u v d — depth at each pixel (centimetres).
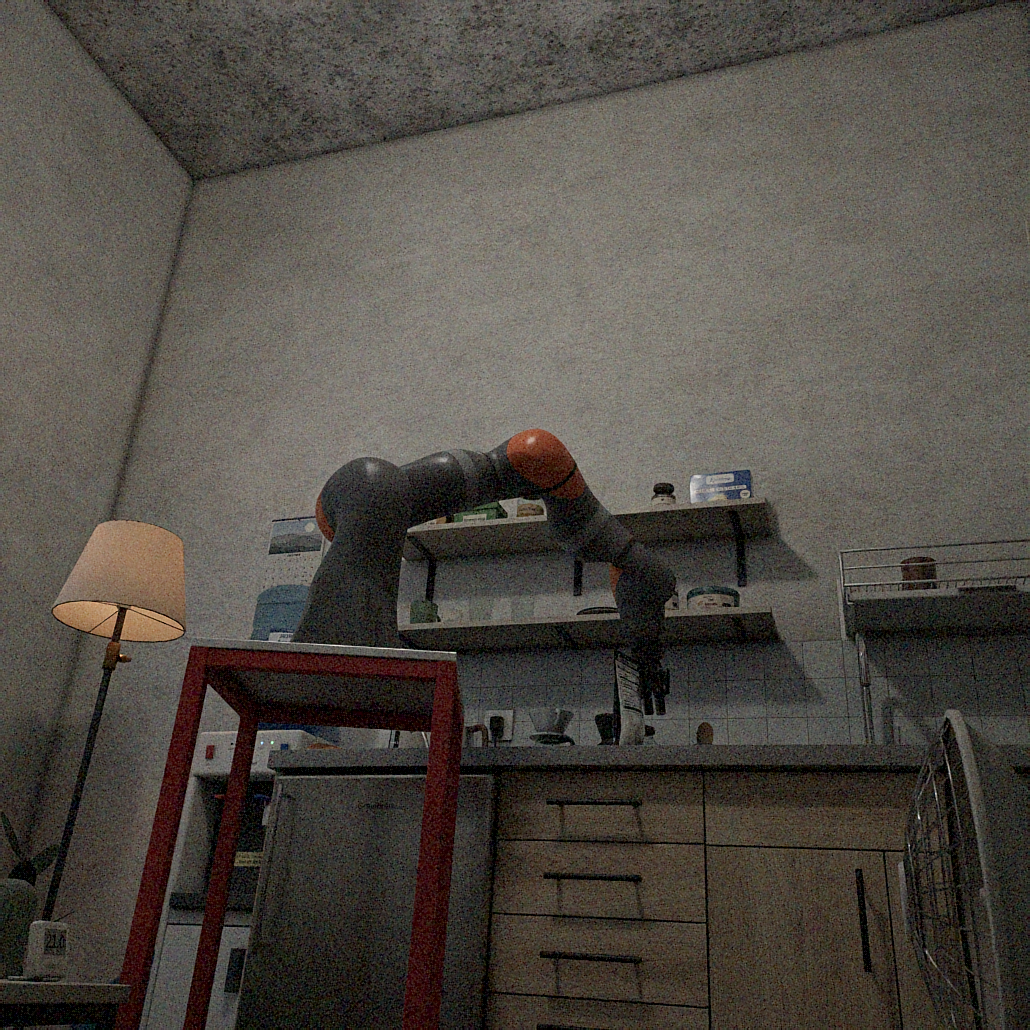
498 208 365.9
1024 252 293.7
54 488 337.2
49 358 339.8
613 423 312.7
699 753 203.2
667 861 200.5
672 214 339.7
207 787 265.6
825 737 254.0
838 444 286.6
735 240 327.2
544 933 202.2
